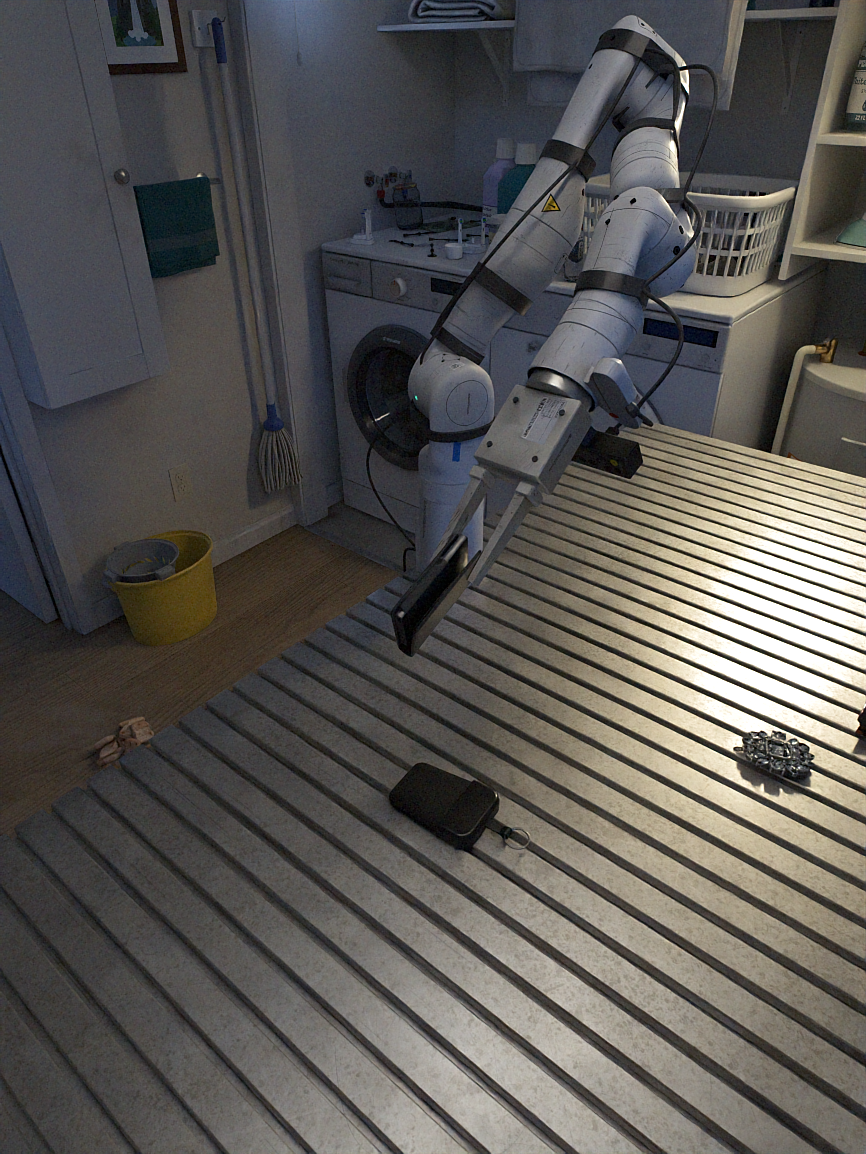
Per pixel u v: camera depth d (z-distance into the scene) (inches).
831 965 26.56
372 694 38.06
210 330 95.38
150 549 94.58
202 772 34.12
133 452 93.18
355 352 102.15
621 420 29.37
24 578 95.40
